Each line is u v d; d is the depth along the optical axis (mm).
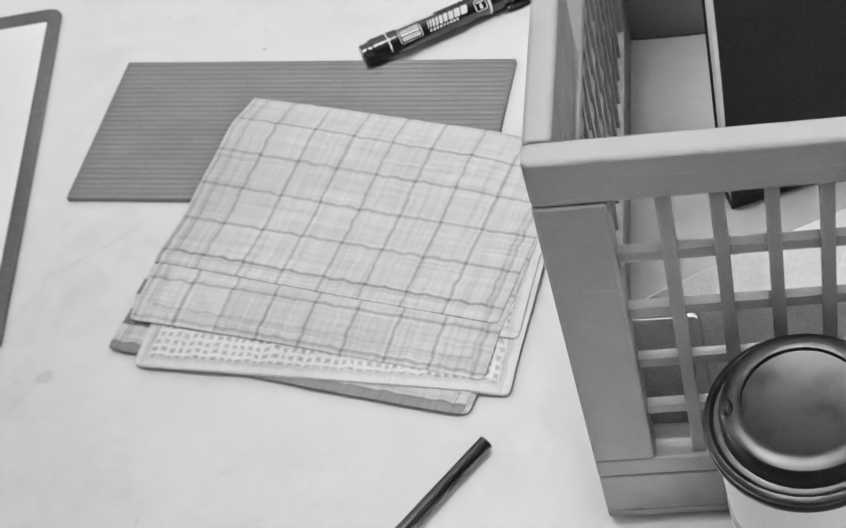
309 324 859
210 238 910
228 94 1004
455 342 837
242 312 871
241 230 912
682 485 731
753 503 601
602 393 670
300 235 902
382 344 844
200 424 839
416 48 1014
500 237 879
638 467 719
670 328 716
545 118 567
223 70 1020
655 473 724
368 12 1045
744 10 752
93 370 874
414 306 855
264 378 853
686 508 749
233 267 892
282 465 814
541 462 793
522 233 879
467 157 921
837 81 809
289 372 845
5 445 848
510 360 831
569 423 806
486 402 822
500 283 857
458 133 938
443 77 987
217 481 813
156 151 978
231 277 889
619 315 624
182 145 978
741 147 545
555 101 580
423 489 792
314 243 896
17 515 816
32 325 902
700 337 722
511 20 1019
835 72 803
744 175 556
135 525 802
